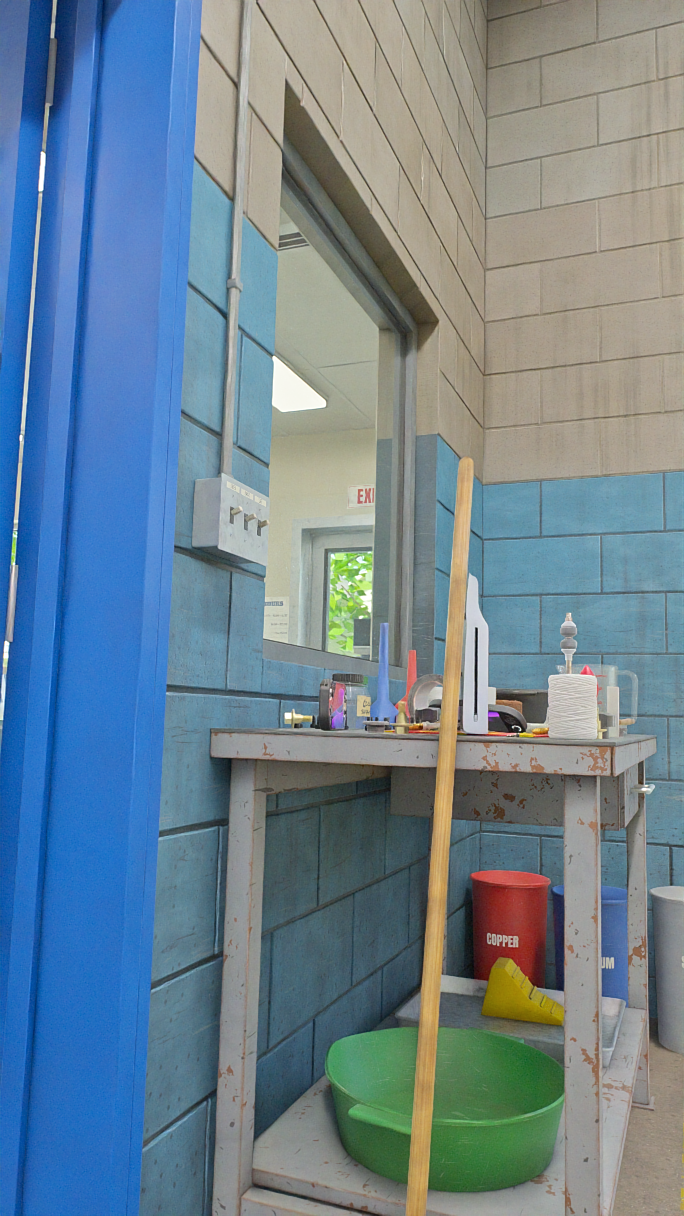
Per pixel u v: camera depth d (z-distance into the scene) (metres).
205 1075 1.348
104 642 1.214
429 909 1.151
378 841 2.094
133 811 1.169
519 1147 1.315
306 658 1.900
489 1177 1.301
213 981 1.377
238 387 1.500
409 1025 1.936
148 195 1.283
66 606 1.245
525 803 1.853
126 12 1.343
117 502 1.235
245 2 1.516
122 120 1.319
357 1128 1.365
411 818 2.337
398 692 2.257
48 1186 1.140
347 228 2.181
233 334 1.442
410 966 2.304
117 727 1.189
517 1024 2.022
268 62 1.624
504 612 3.128
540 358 3.195
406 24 2.440
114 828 1.171
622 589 2.990
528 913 2.694
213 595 1.400
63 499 1.254
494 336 3.270
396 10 2.359
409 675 2.017
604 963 2.467
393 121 2.314
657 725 2.895
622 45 3.230
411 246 2.442
